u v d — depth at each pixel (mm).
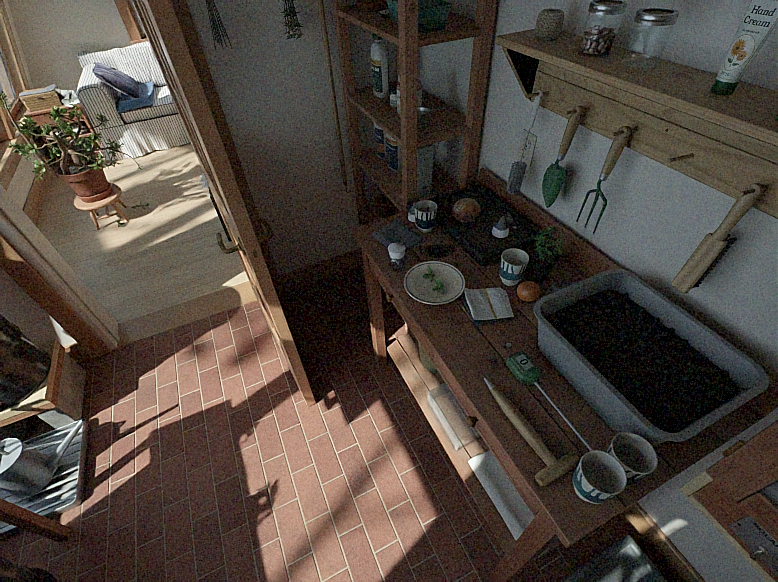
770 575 573
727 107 661
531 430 854
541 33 980
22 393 1667
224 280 2553
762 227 792
